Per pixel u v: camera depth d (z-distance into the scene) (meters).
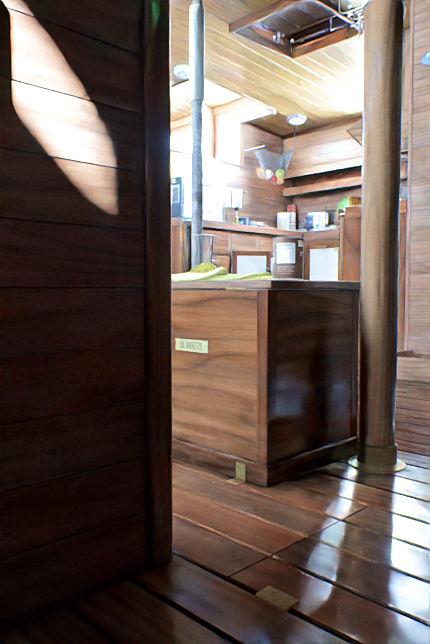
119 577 0.876
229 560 0.949
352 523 1.105
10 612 0.754
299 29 3.718
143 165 0.876
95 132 0.815
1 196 0.723
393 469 1.410
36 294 0.762
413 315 3.193
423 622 0.777
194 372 1.470
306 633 0.747
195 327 1.460
